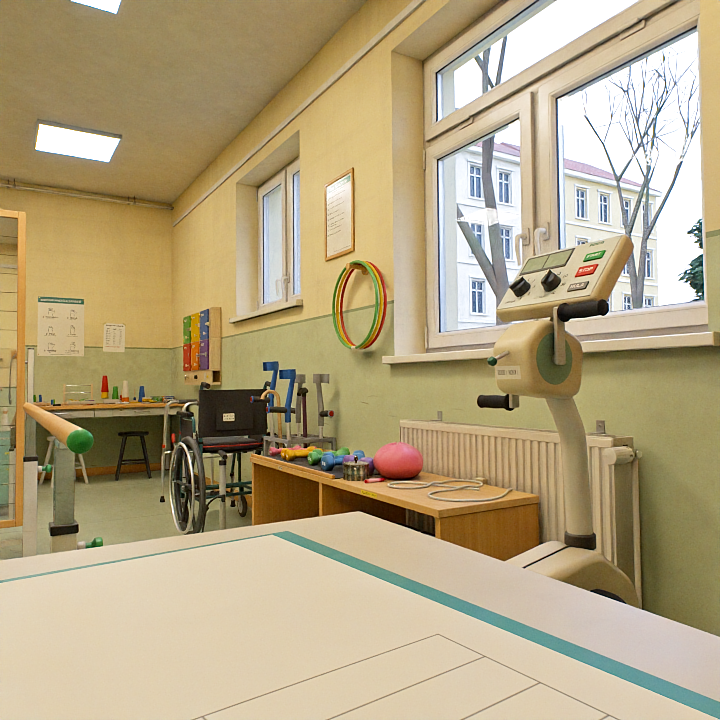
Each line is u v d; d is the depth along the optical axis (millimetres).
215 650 141
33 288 6010
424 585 188
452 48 2843
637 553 1719
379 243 3053
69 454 1295
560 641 147
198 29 3426
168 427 6554
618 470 1752
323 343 3566
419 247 3027
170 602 172
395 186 2965
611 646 151
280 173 4564
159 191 6284
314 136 3697
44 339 6041
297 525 281
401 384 2874
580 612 173
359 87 3240
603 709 115
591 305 1253
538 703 117
